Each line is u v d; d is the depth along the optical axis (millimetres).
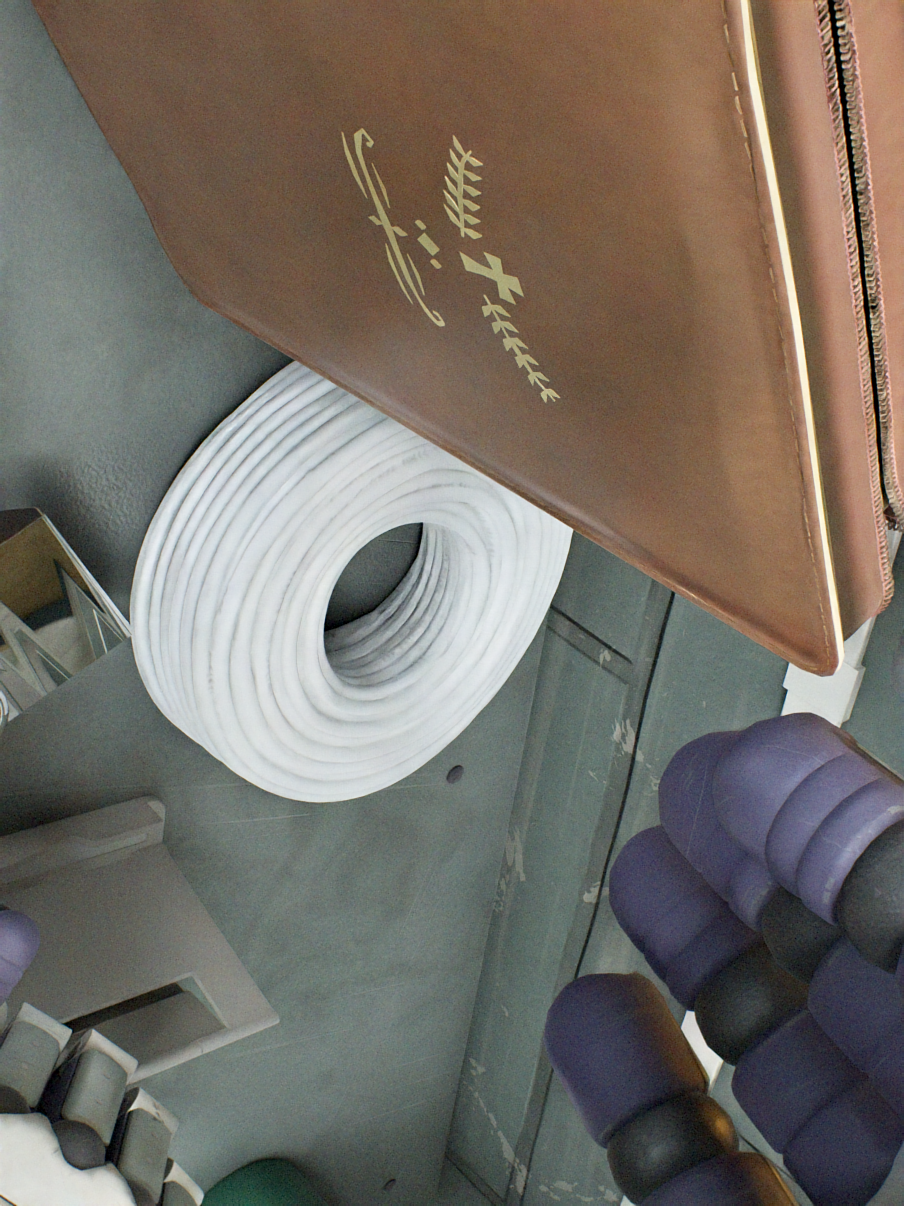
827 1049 126
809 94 190
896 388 245
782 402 221
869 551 266
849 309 223
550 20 189
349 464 434
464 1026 779
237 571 429
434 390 321
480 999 773
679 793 129
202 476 441
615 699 626
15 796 483
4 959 360
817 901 103
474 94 218
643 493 275
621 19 179
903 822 100
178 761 529
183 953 500
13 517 395
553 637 648
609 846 655
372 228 284
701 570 280
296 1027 668
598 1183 732
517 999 745
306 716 477
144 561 452
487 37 204
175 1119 382
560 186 218
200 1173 675
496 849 710
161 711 492
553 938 706
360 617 552
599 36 184
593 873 669
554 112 205
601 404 262
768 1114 128
